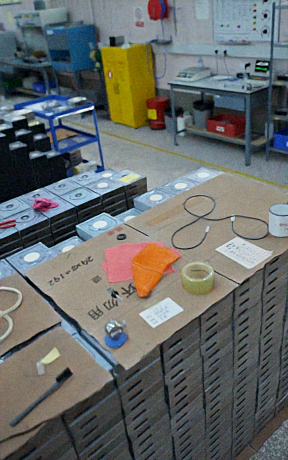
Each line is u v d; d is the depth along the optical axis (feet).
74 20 22.771
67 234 6.651
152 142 17.723
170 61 18.288
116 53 18.345
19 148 10.922
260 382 5.393
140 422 3.866
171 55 18.096
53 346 3.545
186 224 5.115
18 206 6.793
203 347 4.156
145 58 18.551
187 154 16.048
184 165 15.117
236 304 4.279
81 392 3.105
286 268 4.737
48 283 4.369
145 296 4.014
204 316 3.951
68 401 3.048
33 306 4.034
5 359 3.471
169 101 19.348
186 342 3.911
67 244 5.314
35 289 4.572
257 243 4.600
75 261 4.677
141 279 4.160
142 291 3.975
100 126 20.690
